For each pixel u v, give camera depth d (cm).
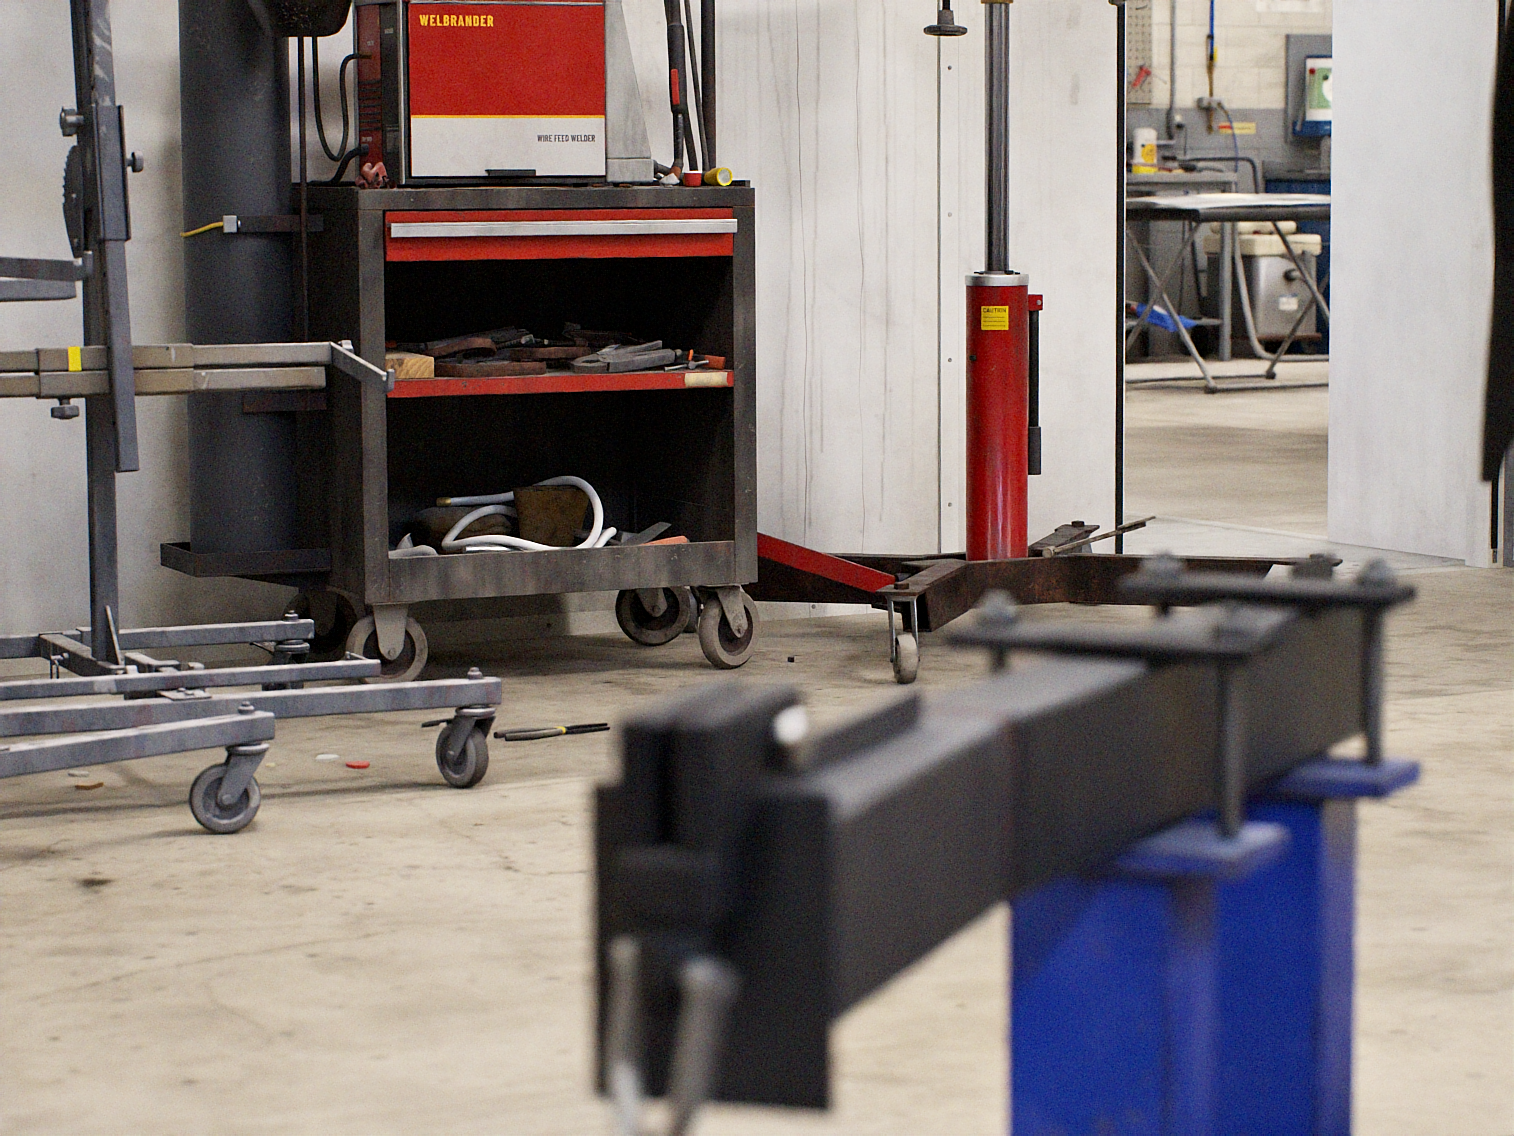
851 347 780.4
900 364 786.6
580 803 553.4
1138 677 207.0
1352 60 914.7
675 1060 158.5
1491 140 295.3
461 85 668.6
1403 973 433.4
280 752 603.8
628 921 152.8
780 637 748.7
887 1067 389.5
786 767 157.9
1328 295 1849.1
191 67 669.2
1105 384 812.5
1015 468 732.5
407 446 717.7
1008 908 213.0
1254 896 236.2
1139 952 209.8
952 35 723.1
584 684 681.8
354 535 668.2
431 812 546.3
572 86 677.3
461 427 721.9
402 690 557.5
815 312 775.4
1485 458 303.3
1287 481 1113.7
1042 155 799.3
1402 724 626.9
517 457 727.2
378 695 556.1
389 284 713.1
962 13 786.3
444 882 492.4
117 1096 379.1
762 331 769.7
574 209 722.9
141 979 434.2
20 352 568.8
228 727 524.2
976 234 793.0
